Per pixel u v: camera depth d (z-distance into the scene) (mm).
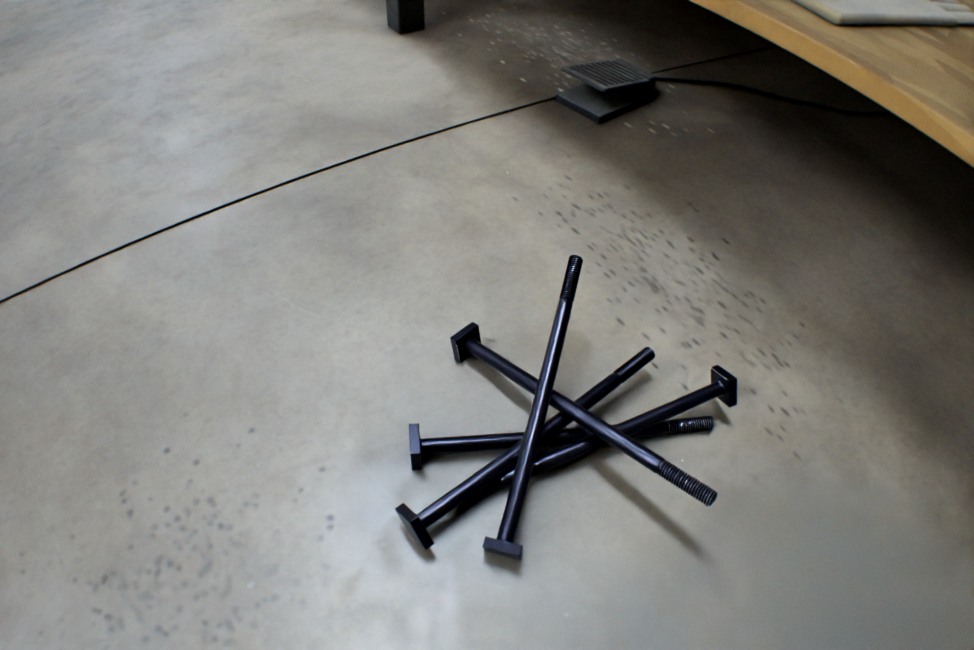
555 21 794
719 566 313
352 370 397
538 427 335
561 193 525
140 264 462
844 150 605
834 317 437
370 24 778
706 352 412
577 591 306
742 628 289
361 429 369
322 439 363
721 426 373
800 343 419
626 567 314
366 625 292
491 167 549
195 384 386
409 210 506
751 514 333
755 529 327
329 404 380
